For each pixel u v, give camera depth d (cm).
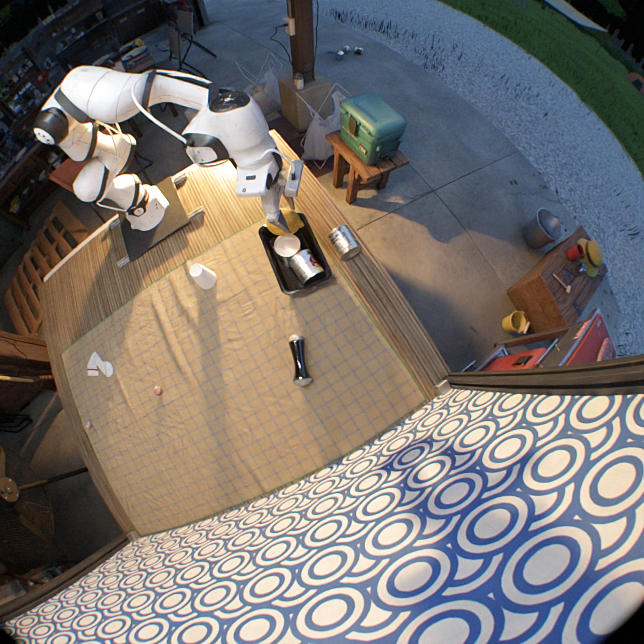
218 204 100.9
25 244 188.1
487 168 187.8
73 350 87.7
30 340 132.3
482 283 163.0
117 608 20.7
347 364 84.8
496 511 22.4
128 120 184.0
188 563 42.1
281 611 20.9
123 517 70.3
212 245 96.4
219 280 92.9
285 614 20.0
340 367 84.6
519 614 6.6
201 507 73.1
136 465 76.6
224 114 36.3
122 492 73.3
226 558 41.4
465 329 156.0
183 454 78.2
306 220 89.7
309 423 80.6
